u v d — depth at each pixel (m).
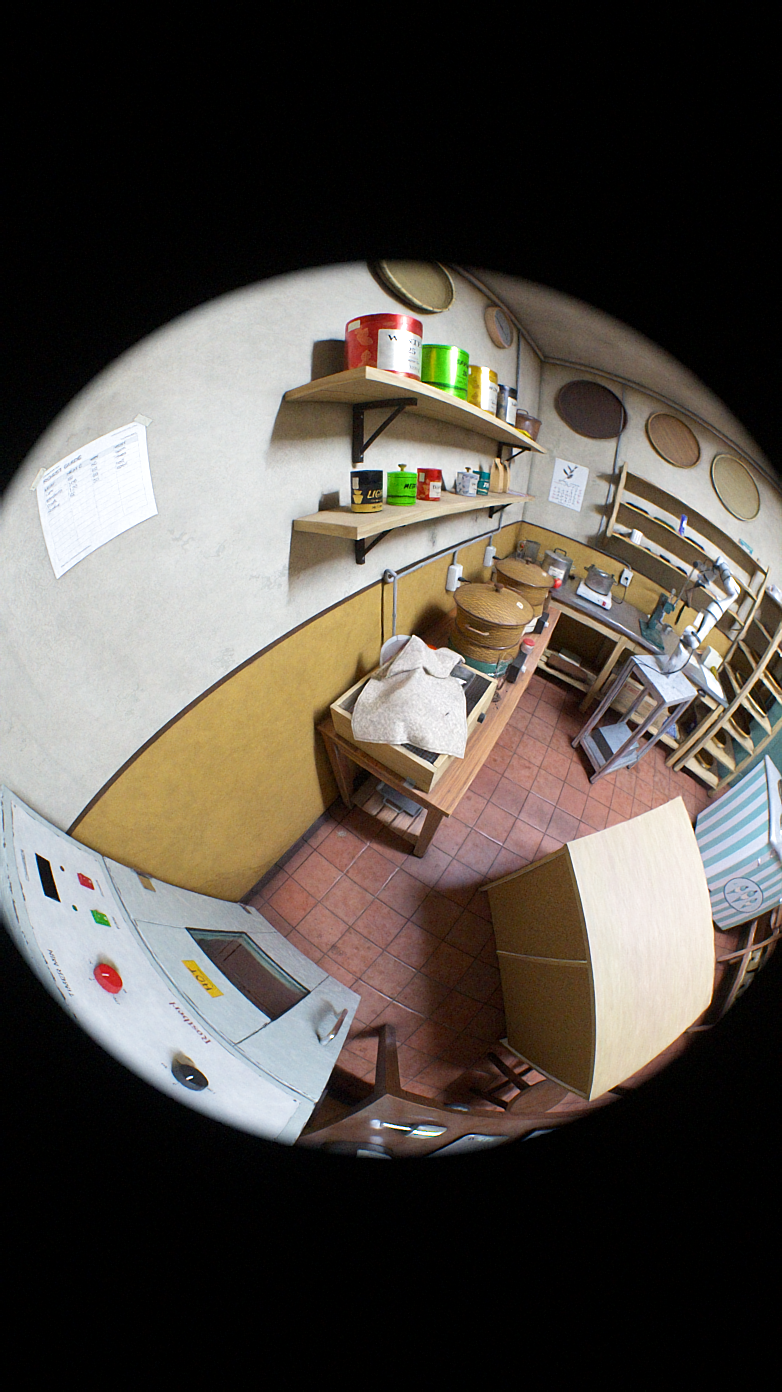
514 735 1.903
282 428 0.366
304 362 0.258
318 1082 0.165
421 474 0.634
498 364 0.589
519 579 1.230
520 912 0.831
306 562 0.647
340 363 0.307
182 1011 0.166
